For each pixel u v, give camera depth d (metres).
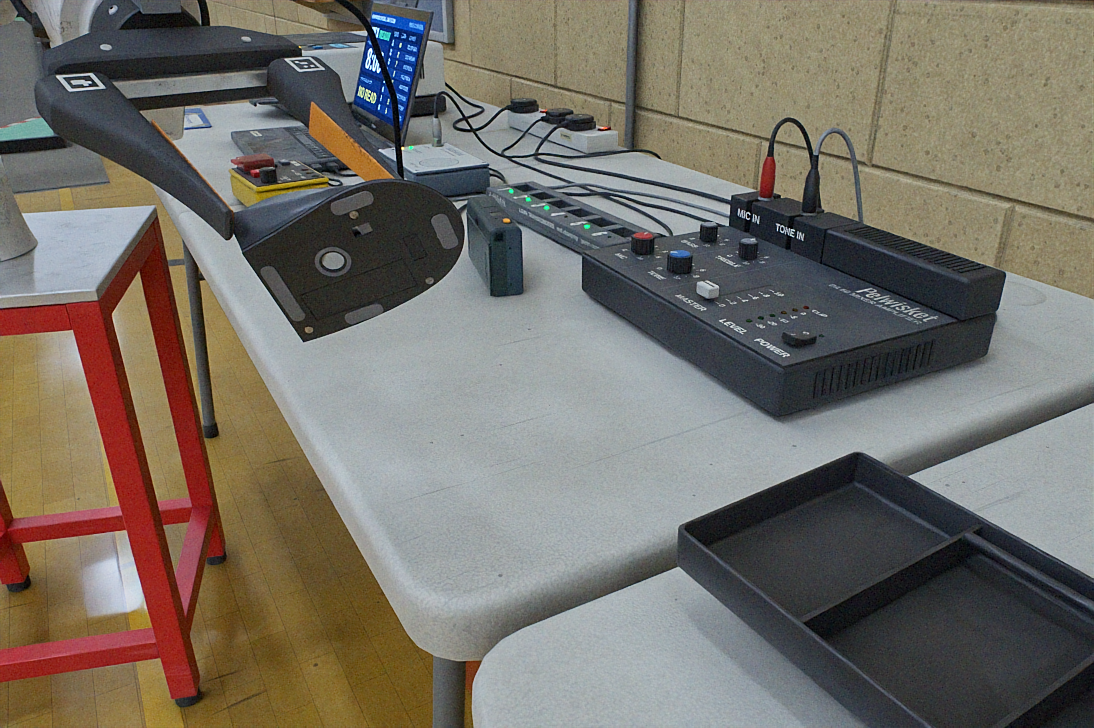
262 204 0.457
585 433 0.630
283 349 0.768
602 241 0.950
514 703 0.406
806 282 0.773
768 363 0.633
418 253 0.420
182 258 3.292
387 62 1.512
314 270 0.416
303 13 3.626
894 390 0.687
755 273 0.795
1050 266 1.021
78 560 1.665
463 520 0.536
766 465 0.589
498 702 0.406
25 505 1.832
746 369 0.656
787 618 0.377
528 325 0.812
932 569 0.425
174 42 0.497
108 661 1.273
